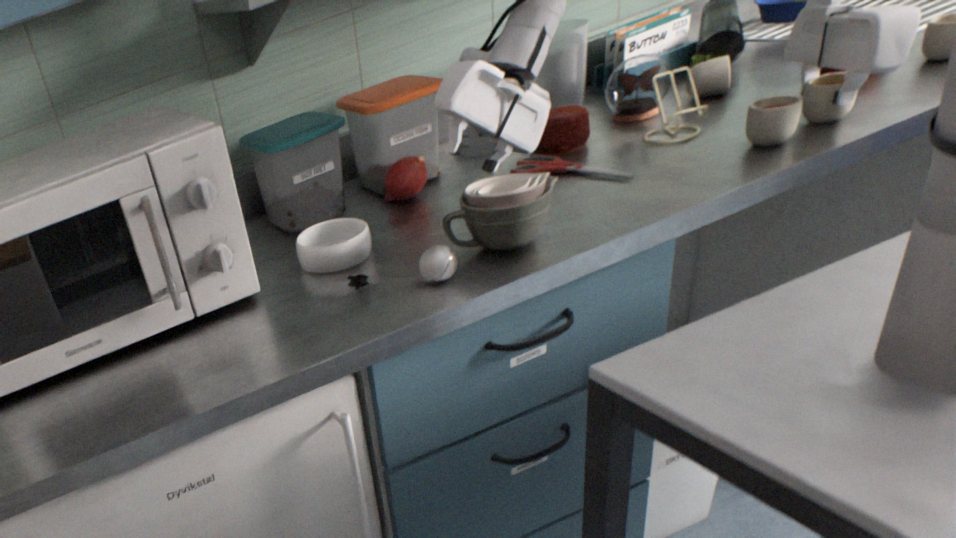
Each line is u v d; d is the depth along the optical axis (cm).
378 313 95.0
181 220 99.4
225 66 129.0
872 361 66.5
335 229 116.9
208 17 124.4
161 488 95.3
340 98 131.2
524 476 112.9
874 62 91.5
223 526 101.6
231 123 134.1
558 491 117.0
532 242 99.0
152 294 103.3
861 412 61.9
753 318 76.4
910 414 60.3
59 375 107.9
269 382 88.6
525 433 108.3
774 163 97.7
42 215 93.7
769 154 100.3
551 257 94.0
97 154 102.4
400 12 133.3
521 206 92.1
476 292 92.1
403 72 138.9
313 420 97.2
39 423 97.2
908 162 130.5
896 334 62.8
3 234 93.4
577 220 100.5
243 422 94.4
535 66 100.1
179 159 95.3
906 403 61.4
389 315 93.7
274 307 105.6
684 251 178.3
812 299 76.2
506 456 109.6
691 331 77.6
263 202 140.8
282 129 123.8
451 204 118.3
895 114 99.3
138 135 105.3
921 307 59.9
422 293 96.1
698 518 157.7
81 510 93.3
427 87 119.4
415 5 133.5
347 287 104.1
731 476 65.1
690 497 152.6
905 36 89.7
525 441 109.2
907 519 52.6
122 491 93.7
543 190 93.9
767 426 63.7
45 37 118.7
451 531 114.2
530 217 93.3
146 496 95.3
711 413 66.9
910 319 61.1
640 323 104.3
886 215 137.1
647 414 72.3
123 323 104.2
